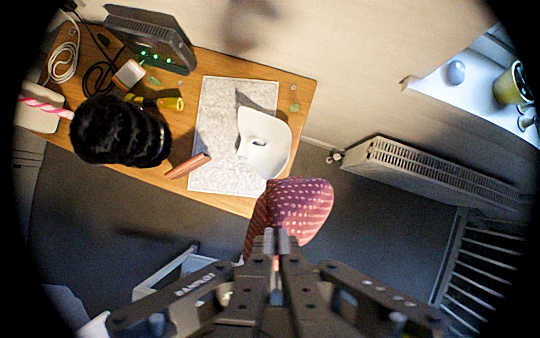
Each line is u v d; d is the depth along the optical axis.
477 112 0.435
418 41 0.351
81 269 1.365
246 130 0.579
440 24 0.299
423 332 0.069
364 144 0.934
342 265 0.110
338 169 1.381
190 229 1.373
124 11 0.536
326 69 0.543
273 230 0.153
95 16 0.595
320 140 1.279
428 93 0.440
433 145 0.774
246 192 0.582
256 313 0.074
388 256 1.330
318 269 0.115
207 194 0.588
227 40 0.553
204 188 0.585
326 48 0.462
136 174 0.597
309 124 1.042
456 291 1.829
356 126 0.864
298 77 0.608
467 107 0.436
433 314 0.072
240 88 0.605
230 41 0.554
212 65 0.617
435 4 0.271
